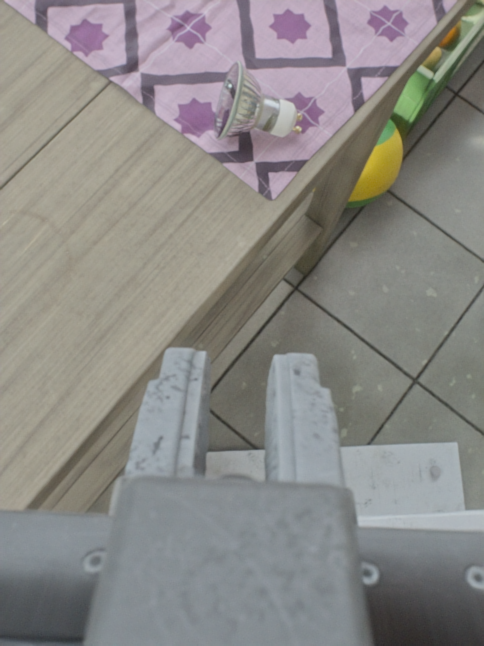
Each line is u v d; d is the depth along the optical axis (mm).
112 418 351
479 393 1100
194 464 119
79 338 343
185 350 142
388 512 1026
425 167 1213
